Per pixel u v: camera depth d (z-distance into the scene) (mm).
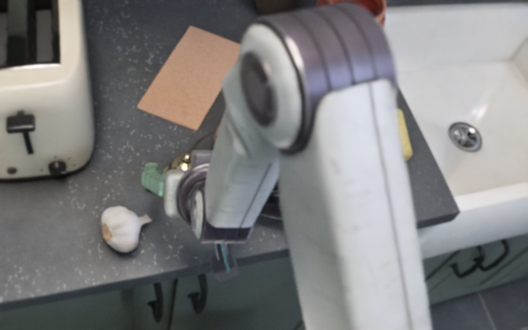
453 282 1526
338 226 275
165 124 891
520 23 1334
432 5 1221
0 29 781
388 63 275
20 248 747
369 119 271
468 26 1289
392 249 284
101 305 943
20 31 694
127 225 738
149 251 778
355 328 287
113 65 933
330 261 289
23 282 724
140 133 874
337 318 301
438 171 938
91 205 798
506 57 1451
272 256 828
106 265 757
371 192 276
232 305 1146
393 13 1181
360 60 269
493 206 981
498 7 1267
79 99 706
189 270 784
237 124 357
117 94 904
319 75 261
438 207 901
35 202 785
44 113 686
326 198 275
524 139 1325
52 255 750
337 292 292
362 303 282
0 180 782
